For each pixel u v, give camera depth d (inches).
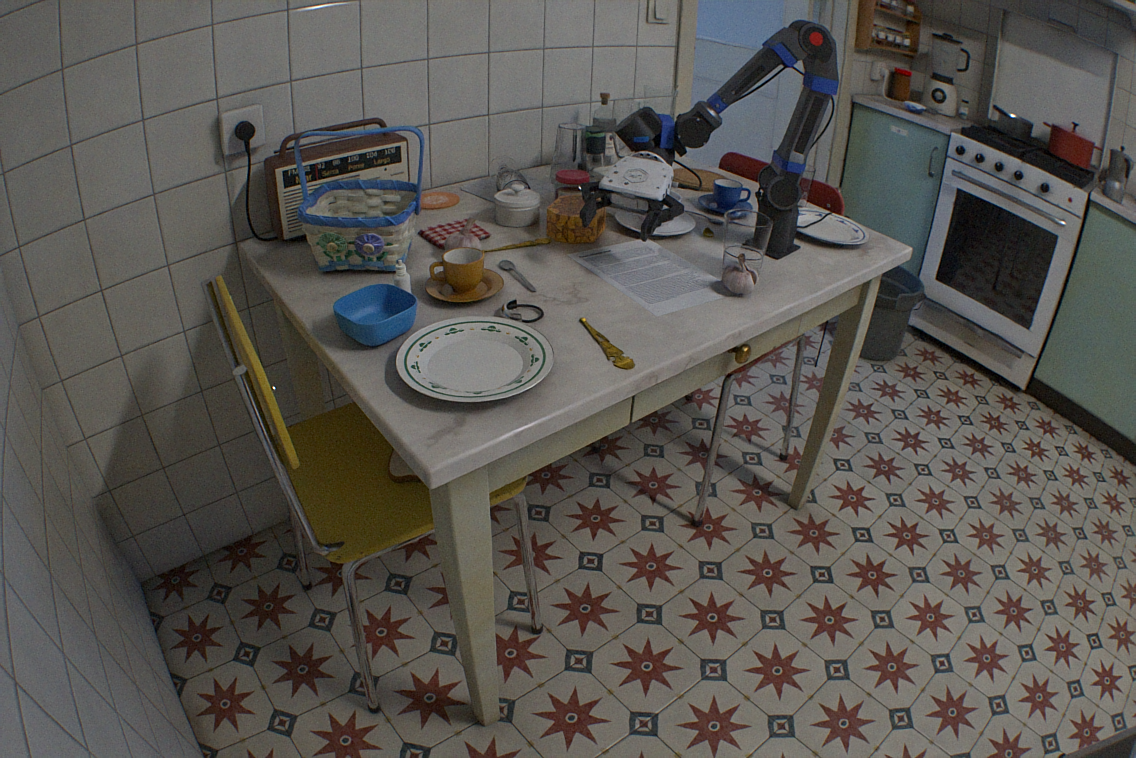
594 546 61.41
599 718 46.27
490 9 49.36
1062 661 45.53
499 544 61.24
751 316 37.01
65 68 29.89
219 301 47.41
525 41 53.18
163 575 54.01
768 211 43.15
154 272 42.45
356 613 39.37
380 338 32.32
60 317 38.21
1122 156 57.90
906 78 91.75
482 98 53.76
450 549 32.53
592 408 30.55
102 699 24.19
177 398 48.44
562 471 69.95
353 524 38.75
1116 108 67.56
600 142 55.41
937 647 49.78
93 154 34.75
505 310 35.26
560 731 45.23
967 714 43.19
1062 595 52.47
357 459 43.66
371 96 47.32
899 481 68.90
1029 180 70.37
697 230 47.68
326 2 40.56
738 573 58.65
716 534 62.80
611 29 57.96
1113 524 60.18
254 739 41.67
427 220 47.79
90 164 34.94
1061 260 70.16
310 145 46.23
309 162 41.80
